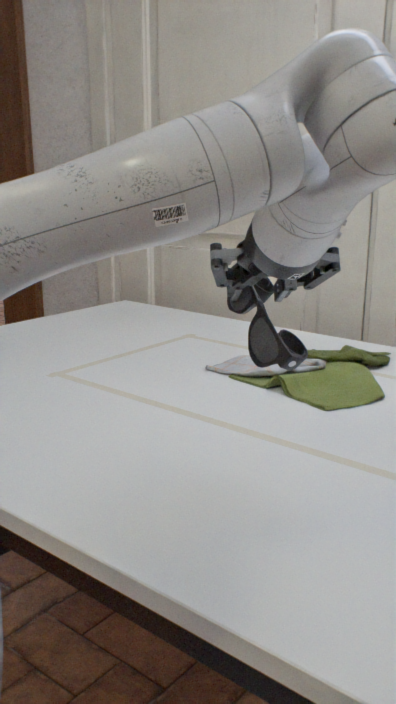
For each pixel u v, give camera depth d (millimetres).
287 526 666
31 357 1259
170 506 705
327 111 422
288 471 787
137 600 585
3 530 729
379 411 982
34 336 1416
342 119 416
